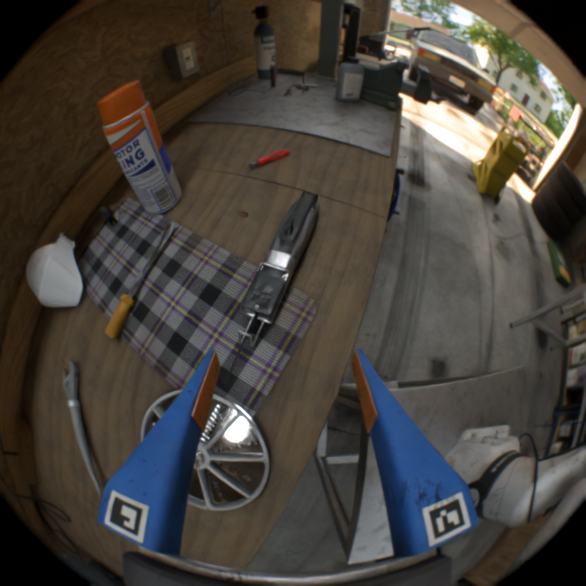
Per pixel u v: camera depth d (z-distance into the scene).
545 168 1.463
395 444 0.072
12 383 0.185
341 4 0.348
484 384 0.320
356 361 0.125
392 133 0.479
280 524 0.783
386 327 1.208
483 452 0.210
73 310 0.305
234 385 0.271
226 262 0.334
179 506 0.053
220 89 0.593
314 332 0.301
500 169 1.368
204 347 0.288
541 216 1.558
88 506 0.148
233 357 0.284
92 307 0.309
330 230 0.360
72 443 0.207
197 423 0.090
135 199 0.399
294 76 0.650
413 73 2.828
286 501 0.213
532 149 1.557
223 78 0.567
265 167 0.418
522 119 1.293
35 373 0.245
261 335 0.295
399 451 0.069
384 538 0.212
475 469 0.195
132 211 0.381
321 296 0.319
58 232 0.311
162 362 0.278
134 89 0.172
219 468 0.227
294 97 0.551
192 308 0.308
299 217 0.308
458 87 2.382
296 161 0.425
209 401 0.109
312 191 0.392
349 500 0.845
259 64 0.576
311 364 0.285
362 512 0.245
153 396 0.263
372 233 0.359
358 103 0.546
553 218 1.365
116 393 0.259
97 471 0.196
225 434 0.245
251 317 0.304
